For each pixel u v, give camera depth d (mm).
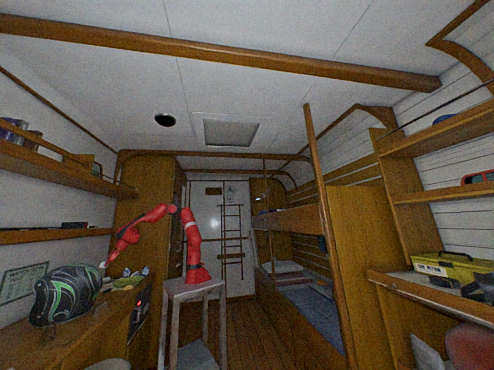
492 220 808
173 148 1786
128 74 901
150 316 1471
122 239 1253
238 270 2637
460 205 913
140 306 1284
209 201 2854
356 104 1205
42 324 771
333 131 1567
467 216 888
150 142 1637
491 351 594
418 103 1102
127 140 1580
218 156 1947
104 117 1240
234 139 1726
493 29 718
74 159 999
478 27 728
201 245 2644
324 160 1946
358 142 1496
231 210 2876
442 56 880
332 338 1007
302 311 1322
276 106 1205
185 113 1236
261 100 1139
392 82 954
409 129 1152
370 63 901
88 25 675
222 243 2593
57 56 792
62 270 861
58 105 1065
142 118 1271
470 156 878
